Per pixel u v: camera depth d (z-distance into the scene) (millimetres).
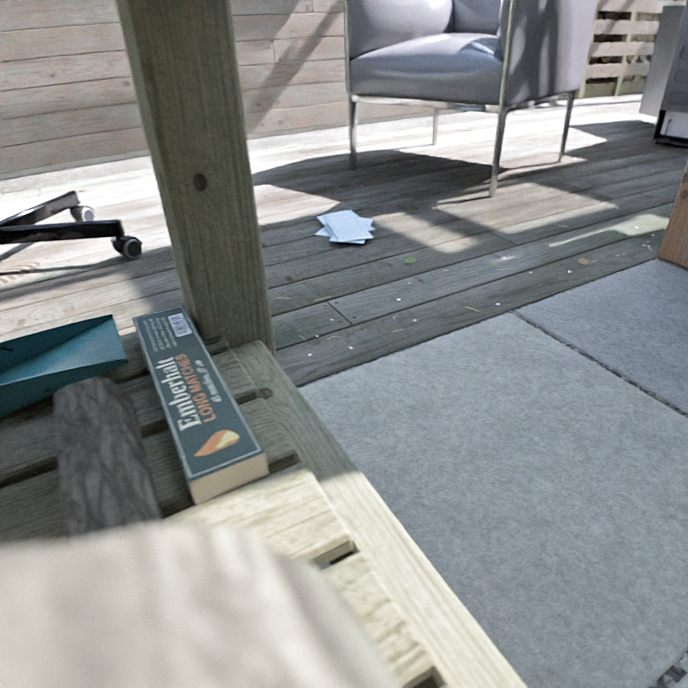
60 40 2095
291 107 2768
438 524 588
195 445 391
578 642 464
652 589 504
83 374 480
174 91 434
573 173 1922
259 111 2685
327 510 365
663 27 2679
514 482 637
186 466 372
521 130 2726
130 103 2357
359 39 1770
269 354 579
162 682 71
